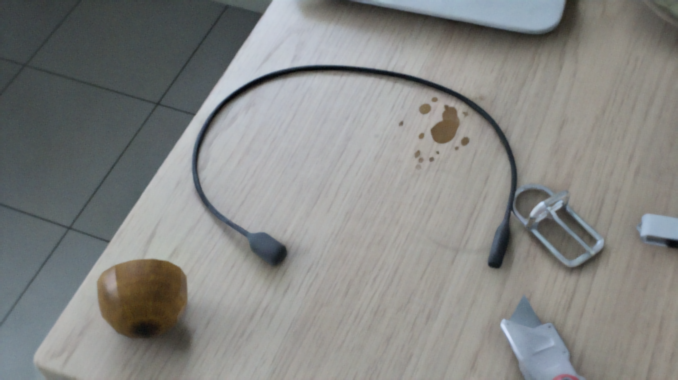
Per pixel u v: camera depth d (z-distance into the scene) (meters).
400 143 0.677
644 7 0.748
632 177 0.647
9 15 1.921
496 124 0.677
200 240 0.636
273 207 0.649
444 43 0.736
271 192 0.657
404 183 0.655
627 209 0.631
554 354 0.556
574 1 0.757
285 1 0.776
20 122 1.739
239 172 0.669
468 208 0.639
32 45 1.863
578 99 0.693
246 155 0.679
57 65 1.825
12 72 1.820
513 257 0.613
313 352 0.580
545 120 0.683
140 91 1.770
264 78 0.720
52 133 1.718
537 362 0.553
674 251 0.609
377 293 0.603
